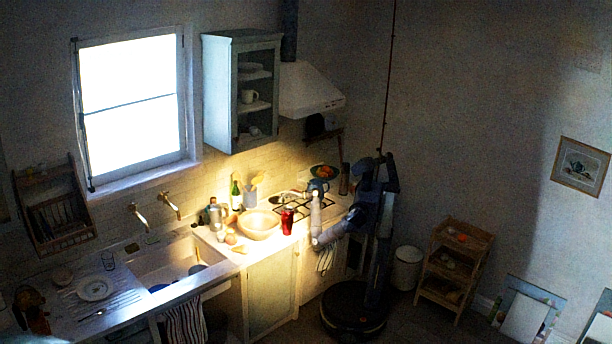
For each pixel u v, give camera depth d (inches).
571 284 105.28
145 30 90.09
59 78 76.33
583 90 91.54
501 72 108.07
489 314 125.89
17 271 79.41
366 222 105.99
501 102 110.65
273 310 119.53
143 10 85.48
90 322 76.08
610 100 86.31
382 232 109.60
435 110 127.16
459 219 130.73
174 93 102.25
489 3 104.11
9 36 64.64
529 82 102.73
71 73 81.27
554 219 106.42
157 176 102.24
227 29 104.13
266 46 99.53
